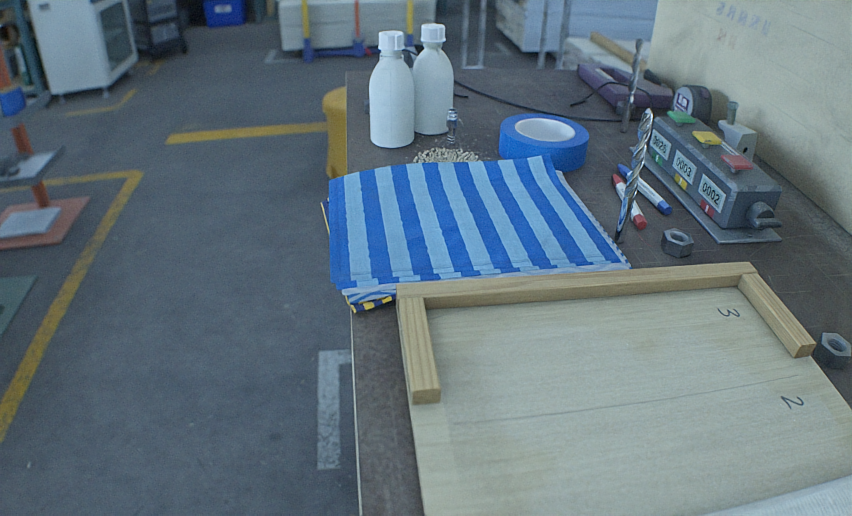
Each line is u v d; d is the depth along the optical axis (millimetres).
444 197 628
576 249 551
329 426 1487
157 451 1392
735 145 724
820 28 617
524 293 477
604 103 938
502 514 326
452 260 532
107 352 1677
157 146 2950
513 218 595
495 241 559
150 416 1485
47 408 1479
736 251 578
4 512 1193
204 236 2216
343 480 1354
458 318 468
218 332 1769
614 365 426
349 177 663
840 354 425
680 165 673
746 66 788
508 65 4179
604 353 436
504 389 406
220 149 2893
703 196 630
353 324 478
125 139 3051
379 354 450
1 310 1770
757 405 390
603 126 849
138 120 3292
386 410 405
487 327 459
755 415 382
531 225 585
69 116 3434
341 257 535
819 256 576
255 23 5481
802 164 696
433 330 456
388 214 597
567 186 663
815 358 445
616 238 580
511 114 874
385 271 517
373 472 362
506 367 424
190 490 1306
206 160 2787
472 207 611
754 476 340
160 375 1610
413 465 367
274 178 2616
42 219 2250
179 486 1313
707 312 477
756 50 757
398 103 719
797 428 370
